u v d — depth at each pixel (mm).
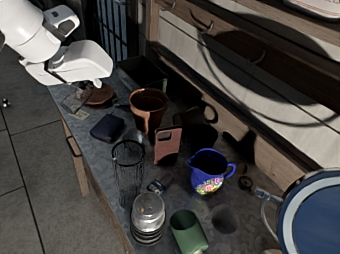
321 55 640
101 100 1023
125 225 660
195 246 572
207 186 681
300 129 747
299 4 471
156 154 775
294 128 763
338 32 412
